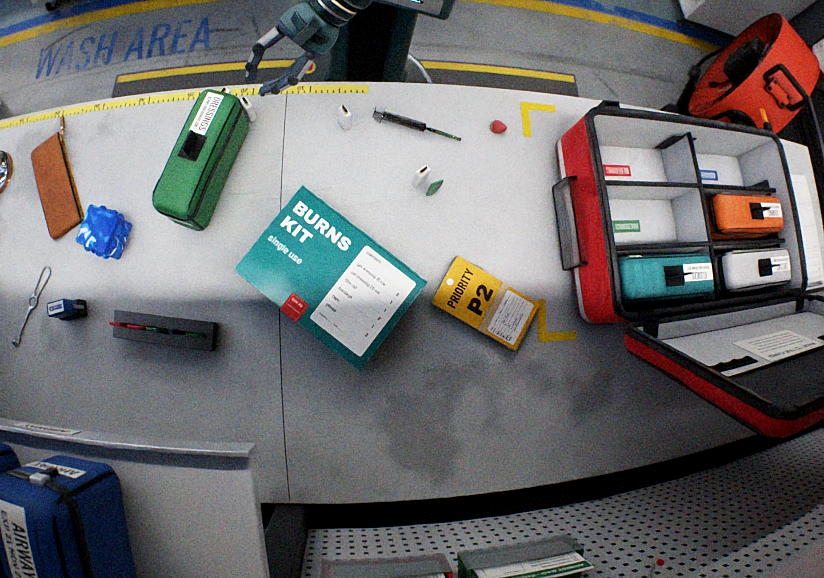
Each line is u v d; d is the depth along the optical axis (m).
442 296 0.775
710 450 1.149
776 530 0.474
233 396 0.722
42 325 0.679
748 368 0.533
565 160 0.793
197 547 0.318
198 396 0.713
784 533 0.456
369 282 0.706
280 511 0.681
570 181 0.777
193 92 0.770
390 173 0.803
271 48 1.733
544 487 1.070
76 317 0.681
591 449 0.795
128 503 0.313
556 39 1.926
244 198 0.763
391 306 0.706
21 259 0.684
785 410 0.358
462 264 0.786
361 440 0.743
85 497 0.244
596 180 0.700
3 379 0.649
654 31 2.034
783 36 1.260
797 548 0.402
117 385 0.692
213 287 0.739
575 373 0.808
